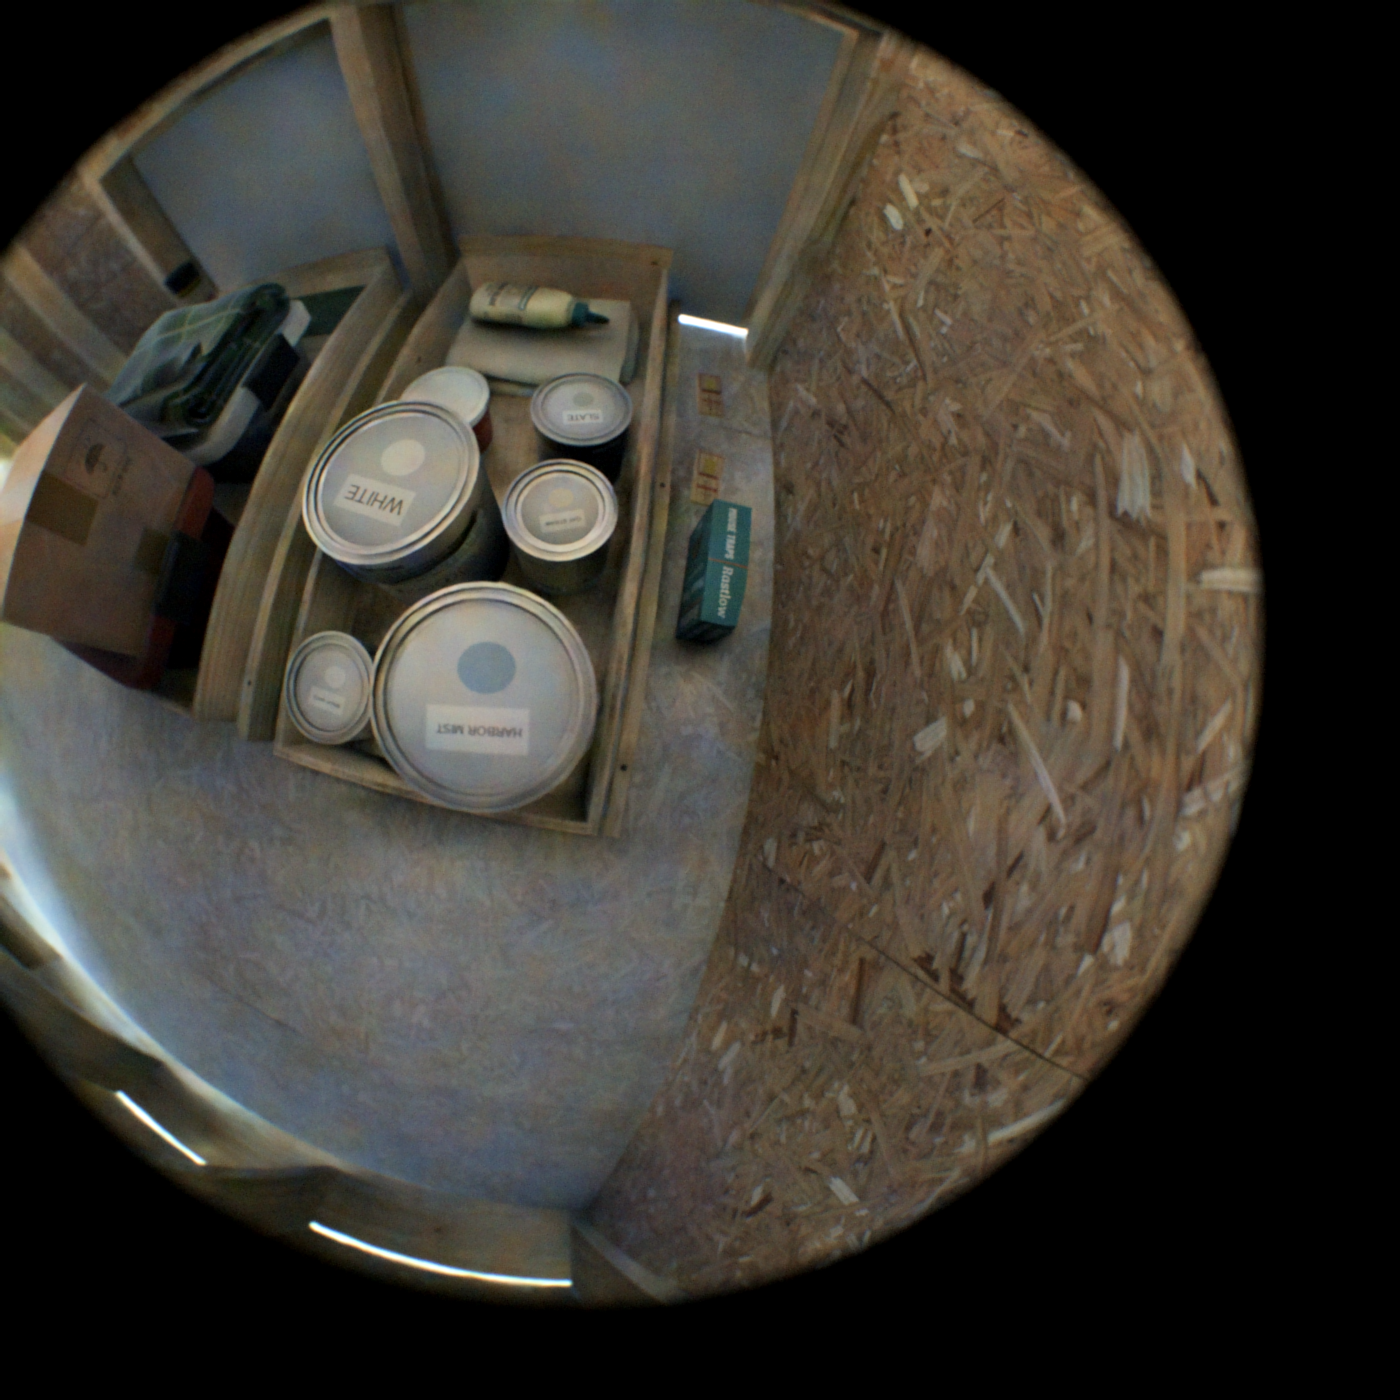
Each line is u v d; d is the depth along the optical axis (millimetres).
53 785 473
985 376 163
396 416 343
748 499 590
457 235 491
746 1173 131
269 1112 333
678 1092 351
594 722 322
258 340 371
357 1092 391
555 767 285
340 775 364
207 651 388
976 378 173
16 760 469
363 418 342
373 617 497
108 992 343
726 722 532
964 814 172
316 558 404
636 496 430
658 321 469
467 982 461
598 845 504
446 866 496
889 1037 135
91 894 425
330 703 360
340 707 359
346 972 456
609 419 413
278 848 492
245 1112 306
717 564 446
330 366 490
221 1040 385
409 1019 442
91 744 505
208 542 403
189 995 406
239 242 395
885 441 304
